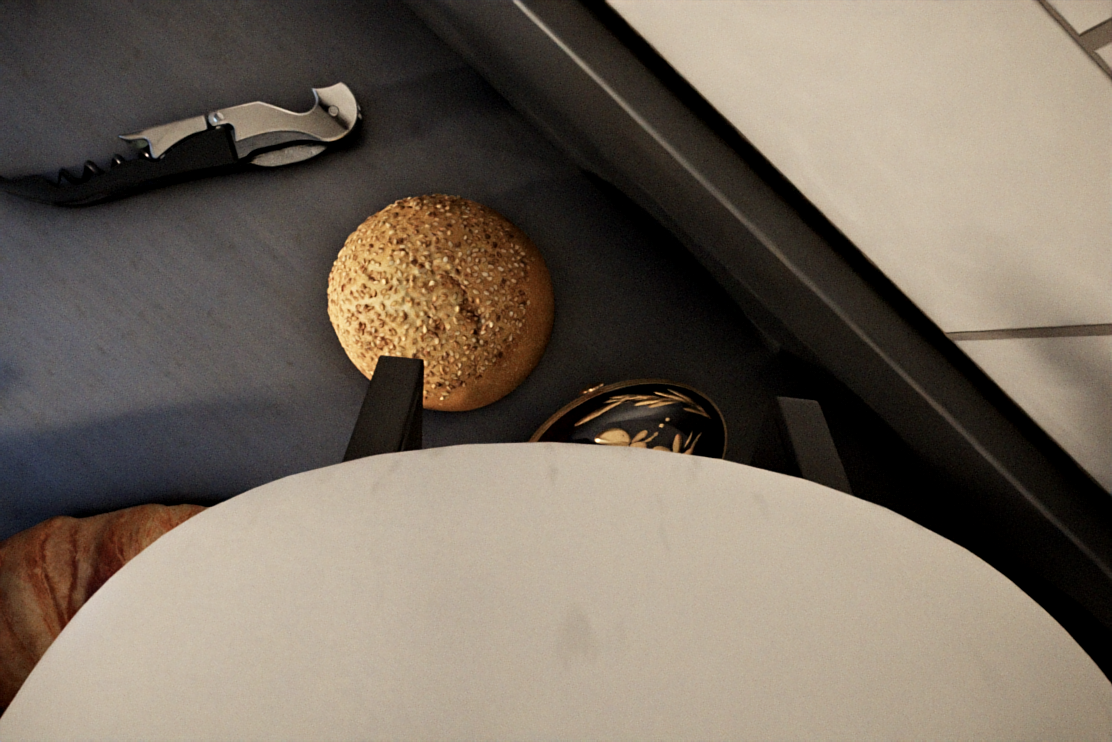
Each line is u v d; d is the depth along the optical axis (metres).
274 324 0.296
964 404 0.243
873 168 0.194
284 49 0.295
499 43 0.260
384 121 0.300
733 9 0.184
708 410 0.278
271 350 0.296
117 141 0.289
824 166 0.210
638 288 0.312
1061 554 0.264
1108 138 0.137
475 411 0.305
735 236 0.247
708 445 0.272
